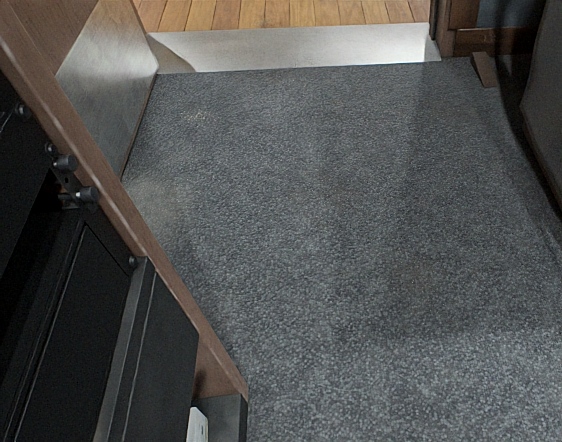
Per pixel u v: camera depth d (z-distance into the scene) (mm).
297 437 751
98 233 377
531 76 1068
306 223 1024
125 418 376
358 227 1023
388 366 831
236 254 965
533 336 879
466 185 1117
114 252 400
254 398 786
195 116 1231
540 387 819
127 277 417
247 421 763
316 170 1126
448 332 877
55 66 850
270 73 1365
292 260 962
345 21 1567
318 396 793
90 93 958
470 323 890
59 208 382
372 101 1303
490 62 1451
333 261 965
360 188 1096
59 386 307
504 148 1205
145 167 1108
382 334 869
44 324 300
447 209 1067
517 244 1013
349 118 1253
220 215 1028
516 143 1219
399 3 1661
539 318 904
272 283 926
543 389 817
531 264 982
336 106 1283
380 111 1277
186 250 966
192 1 1606
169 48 1403
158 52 1387
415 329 878
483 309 910
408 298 918
